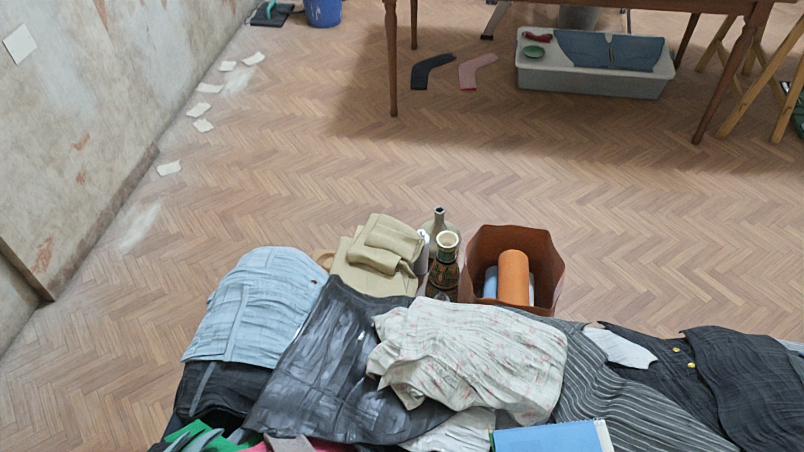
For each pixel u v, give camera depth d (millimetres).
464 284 1758
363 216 2349
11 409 1811
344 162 2580
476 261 1981
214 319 1275
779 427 1073
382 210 2371
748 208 2331
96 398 1830
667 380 1257
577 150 2600
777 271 2112
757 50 2801
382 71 3076
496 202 2386
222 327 1255
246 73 3092
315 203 2407
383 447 1196
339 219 2340
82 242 2196
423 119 2782
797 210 2317
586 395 1255
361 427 1156
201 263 2199
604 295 2056
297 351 1251
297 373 1215
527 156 2580
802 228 2251
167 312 2049
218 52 3209
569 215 2327
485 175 2500
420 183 2475
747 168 2493
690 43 3198
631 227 2275
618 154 2575
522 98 2881
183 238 2289
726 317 1982
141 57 2514
